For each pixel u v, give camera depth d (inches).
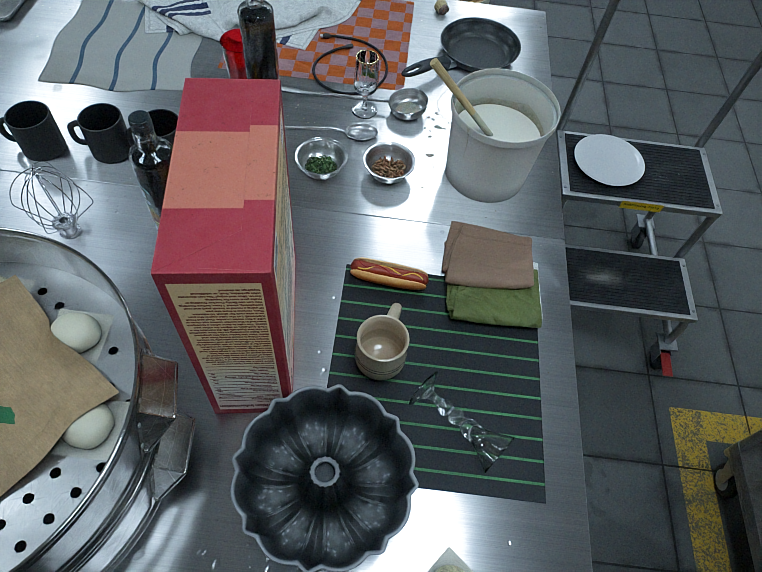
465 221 47.98
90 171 48.19
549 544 35.18
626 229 90.08
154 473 32.53
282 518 34.84
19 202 46.05
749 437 62.84
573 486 37.11
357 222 47.19
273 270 25.78
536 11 64.38
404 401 39.32
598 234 89.19
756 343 80.74
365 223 47.19
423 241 46.62
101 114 48.22
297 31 59.42
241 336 29.38
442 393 39.80
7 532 28.31
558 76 108.62
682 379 77.06
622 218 91.21
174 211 26.14
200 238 25.45
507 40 59.95
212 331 28.79
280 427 36.52
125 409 31.87
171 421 30.51
